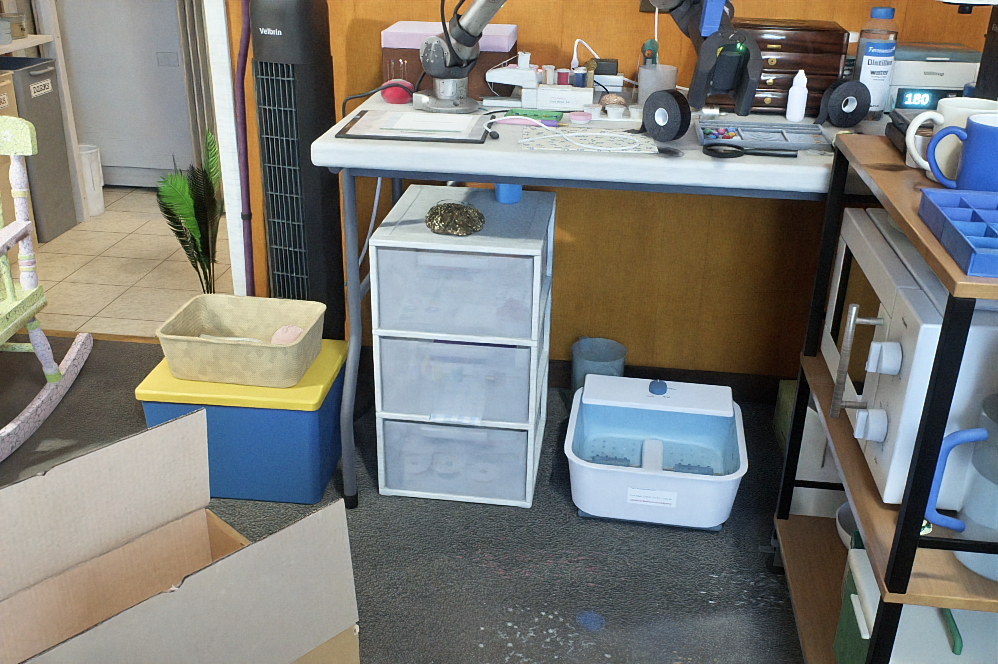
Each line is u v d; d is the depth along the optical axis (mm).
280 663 1054
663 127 1614
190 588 949
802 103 1776
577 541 1841
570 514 1919
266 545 1006
